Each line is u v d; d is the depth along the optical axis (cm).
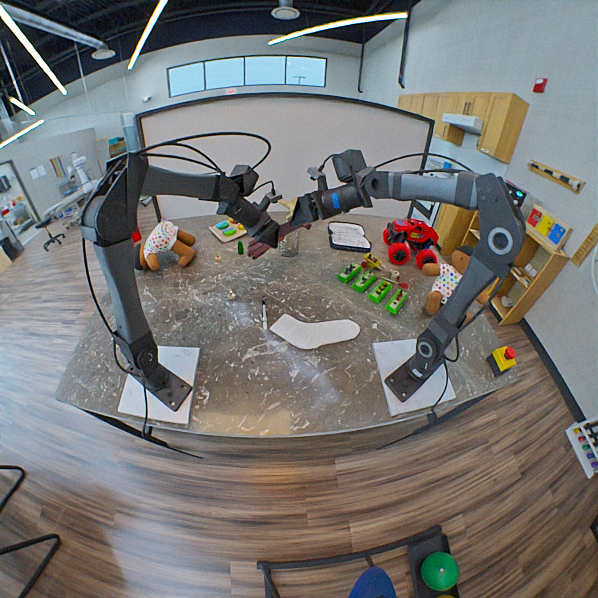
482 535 49.3
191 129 74.5
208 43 329.4
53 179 332.7
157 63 338.9
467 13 89.6
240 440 98.6
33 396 85.4
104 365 45.6
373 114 74.3
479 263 25.5
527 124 100.6
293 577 48.5
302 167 94.6
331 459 93.0
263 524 67.6
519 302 132.1
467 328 59.7
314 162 92.9
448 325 34.2
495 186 18.3
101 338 51.5
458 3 89.9
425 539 53.2
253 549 57.8
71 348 121.8
